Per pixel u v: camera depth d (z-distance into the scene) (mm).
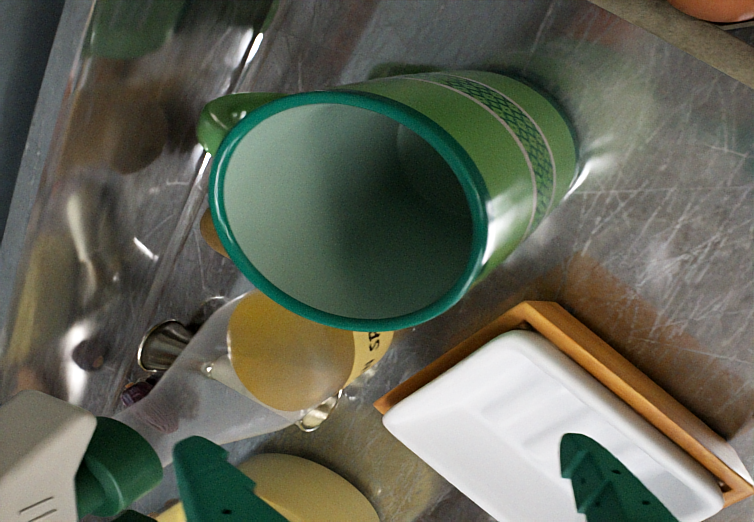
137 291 445
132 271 425
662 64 295
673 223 318
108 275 408
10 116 340
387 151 347
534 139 273
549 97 314
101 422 255
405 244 322
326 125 296
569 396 344
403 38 335
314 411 427
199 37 328
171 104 347
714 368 334
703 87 292
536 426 357
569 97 316
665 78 297
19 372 404
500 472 360
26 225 333
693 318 329
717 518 362
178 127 364
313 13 348
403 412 352
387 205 339
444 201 354
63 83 292
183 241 435
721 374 334
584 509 174
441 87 261
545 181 275
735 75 255
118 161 346
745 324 321
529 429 360
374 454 438
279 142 280
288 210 297
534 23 309
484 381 352
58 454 219
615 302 342
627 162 316
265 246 284
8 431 218
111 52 293
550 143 285
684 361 339
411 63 339
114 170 349
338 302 278
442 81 270
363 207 329
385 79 265
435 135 226
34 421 221
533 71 318
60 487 224
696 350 334
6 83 324
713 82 290
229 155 261
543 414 353
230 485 148
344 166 323
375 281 293
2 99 329
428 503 436
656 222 320
